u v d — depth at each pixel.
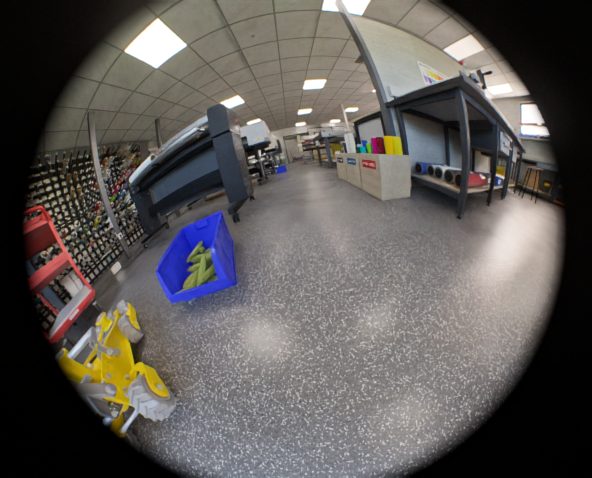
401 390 0.098
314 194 1.421
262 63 1.338
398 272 0.412
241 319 0.391
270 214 1.171
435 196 0.869
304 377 0.206
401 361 0.163
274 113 4.855
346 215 0.886
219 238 0.564
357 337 0.273
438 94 0.264
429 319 0.215
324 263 0.564
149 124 1.461
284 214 1.106
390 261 0.470
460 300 0.189
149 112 1.110
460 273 0.258
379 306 0.333
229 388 0.171
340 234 0.717
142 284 0.585
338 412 0.105
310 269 0.552
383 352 0.207
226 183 1.209
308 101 3.972
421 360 0.135
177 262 0.545
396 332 0.239
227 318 0.395
